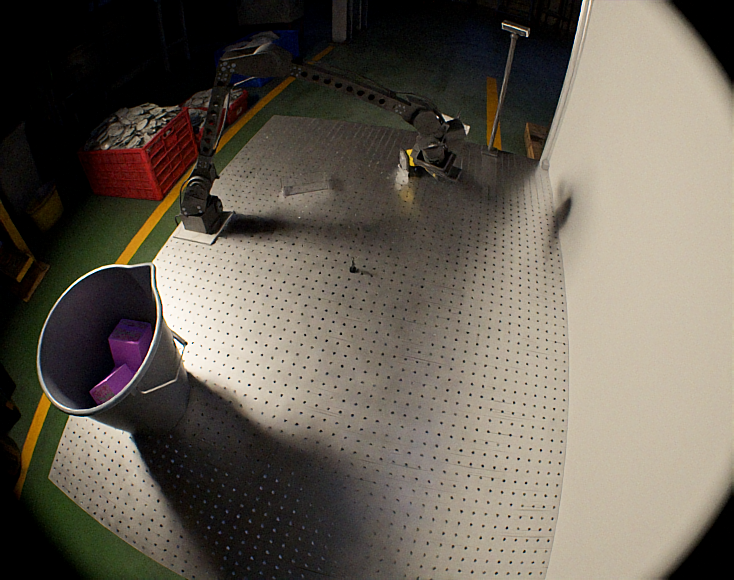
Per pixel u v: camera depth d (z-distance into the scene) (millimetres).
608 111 742
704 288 357
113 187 2263
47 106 3218
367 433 721
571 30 7614
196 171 891
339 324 872
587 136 899
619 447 485
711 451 257
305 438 713
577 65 961
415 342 850
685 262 414
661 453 364
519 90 3669
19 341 1538
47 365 486
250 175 1207
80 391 570
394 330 868
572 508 556
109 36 4602
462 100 3304
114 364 714
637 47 534
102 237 2080
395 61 3944
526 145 2791
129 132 1936
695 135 375
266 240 1024
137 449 649
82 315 609
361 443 707
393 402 763
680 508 268
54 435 1254
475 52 4498
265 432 709
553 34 6710
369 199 1138
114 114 2072
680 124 418
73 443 622
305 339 845
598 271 755
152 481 611
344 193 1152
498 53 4621
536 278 976
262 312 883
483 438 715
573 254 937
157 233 2098
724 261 314
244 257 985
